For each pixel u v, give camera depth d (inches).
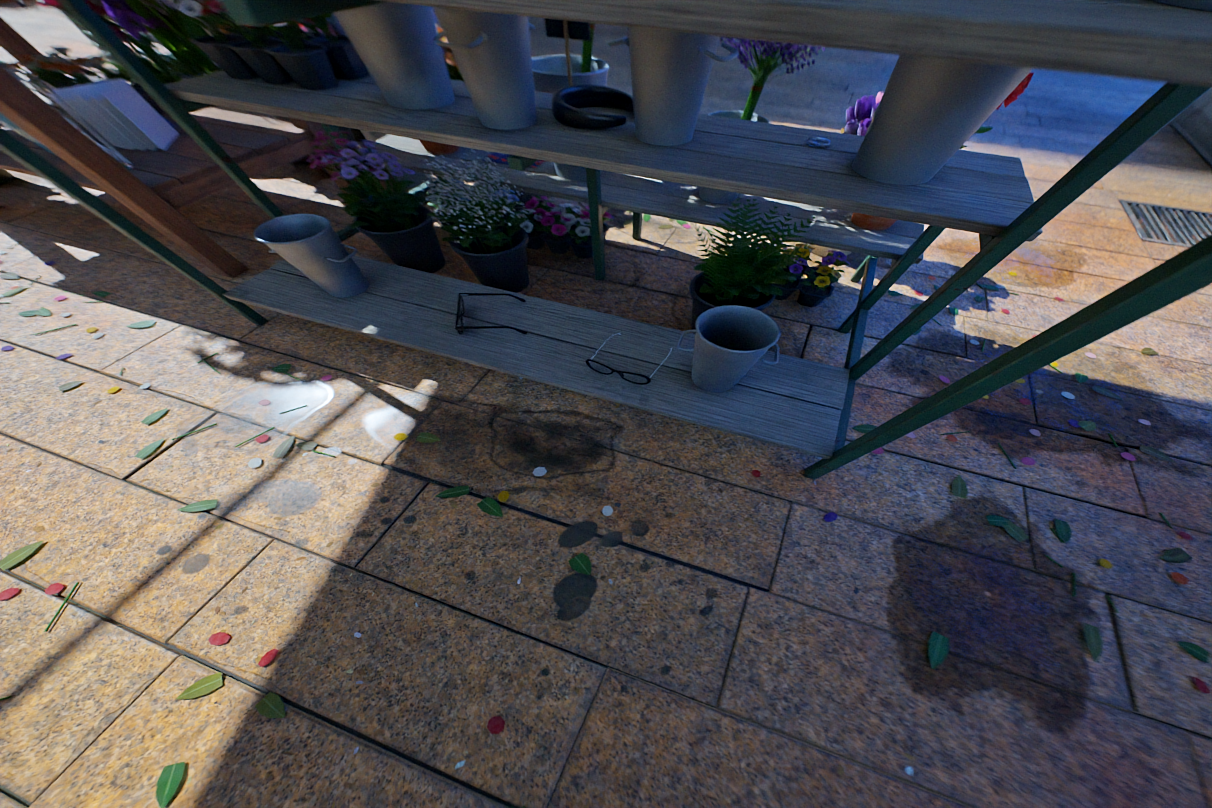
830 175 23.76
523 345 34.94
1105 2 9.43
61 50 45.83
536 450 34.15
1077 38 7.70
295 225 34.36
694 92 23.07
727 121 28.74
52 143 32.79
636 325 36.88
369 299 38.19
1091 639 26.39
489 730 22.89
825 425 30.52
